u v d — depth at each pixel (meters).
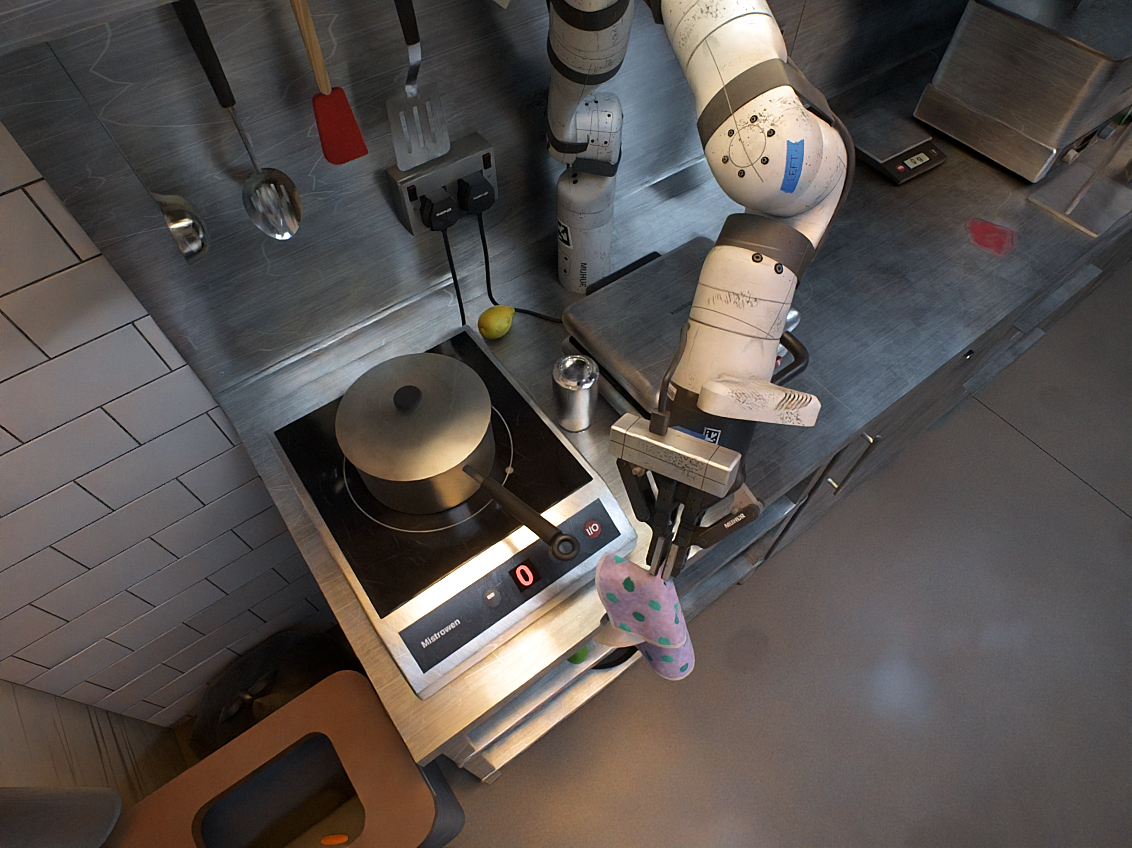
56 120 0.597
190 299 0.811
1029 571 1.770
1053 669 1.625
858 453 1.328
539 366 1.038
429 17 0.746
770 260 0.436
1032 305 1.439
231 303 0.851
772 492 0.909
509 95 0.888
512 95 0.891
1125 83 1.176
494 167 0.904
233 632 1.427
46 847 0.715
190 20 0.549
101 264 0.719
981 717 1.565
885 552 1.807
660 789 1.491
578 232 1.013
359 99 0.764
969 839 1.424
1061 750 1.520
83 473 0.897
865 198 1.265
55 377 0.776
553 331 1.079
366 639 0.801
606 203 0.979
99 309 0.753
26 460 0.828
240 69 0.664
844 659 1.648
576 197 0.962
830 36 1.228
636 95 1.032
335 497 0.799
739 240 0.445
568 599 0.827
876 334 1.069
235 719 1.235
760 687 1.613
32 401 0.779
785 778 1.500
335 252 0.895
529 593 0.765
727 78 0.421
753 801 1.475
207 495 1.080
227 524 1.162
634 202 1.205
